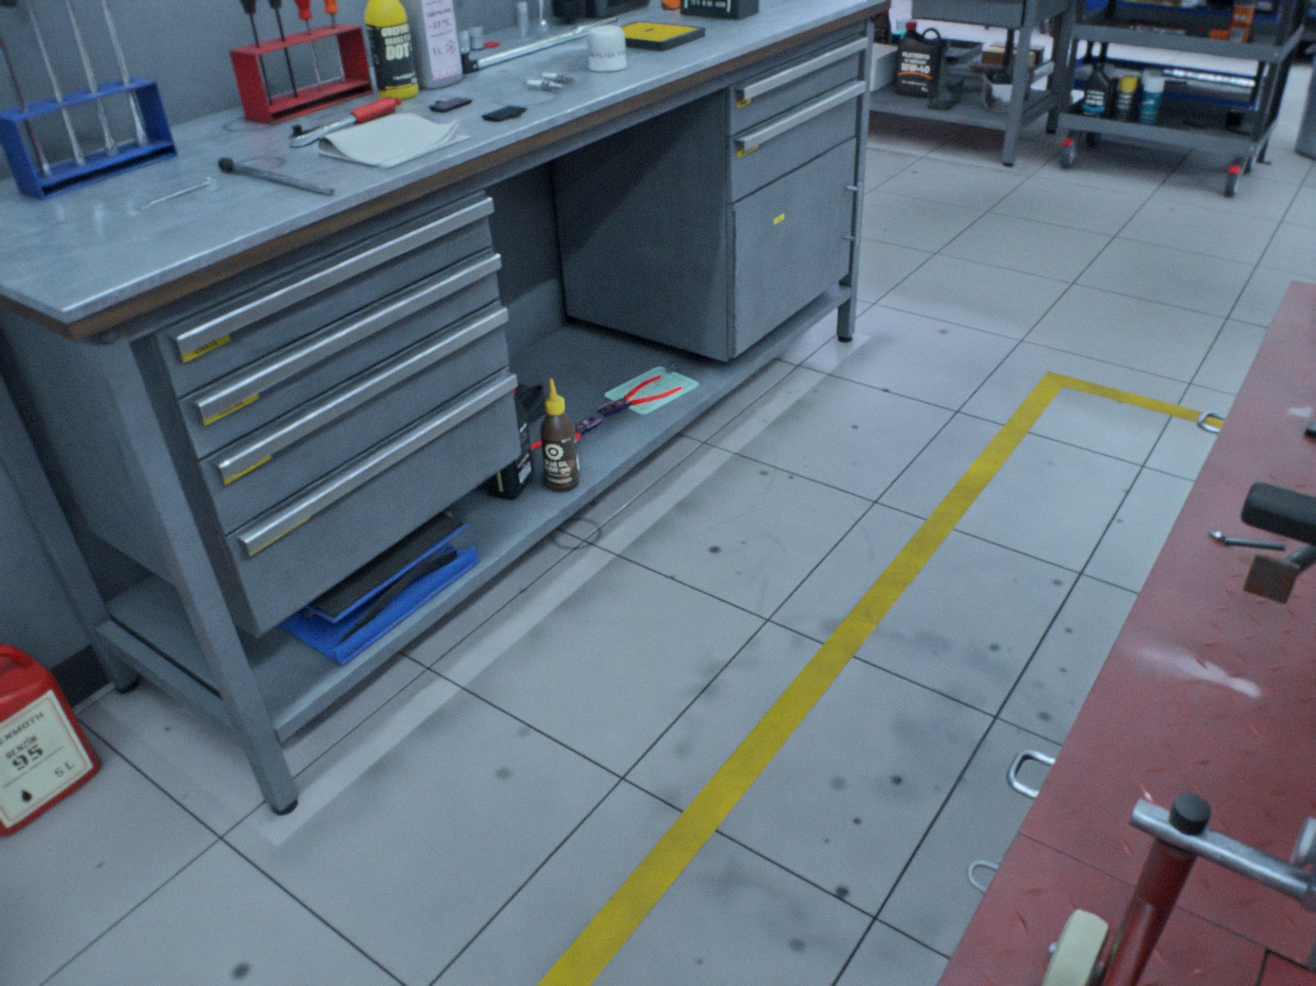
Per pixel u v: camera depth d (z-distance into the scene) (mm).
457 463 1699
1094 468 2325
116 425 1212
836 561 2092
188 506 1304
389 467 1575
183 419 1263
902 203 3741
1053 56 4752
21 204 1362
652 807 1615
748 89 2011
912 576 2043
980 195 3785
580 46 1986
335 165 1427
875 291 3131
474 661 1895
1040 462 2352
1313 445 1480
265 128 1605
